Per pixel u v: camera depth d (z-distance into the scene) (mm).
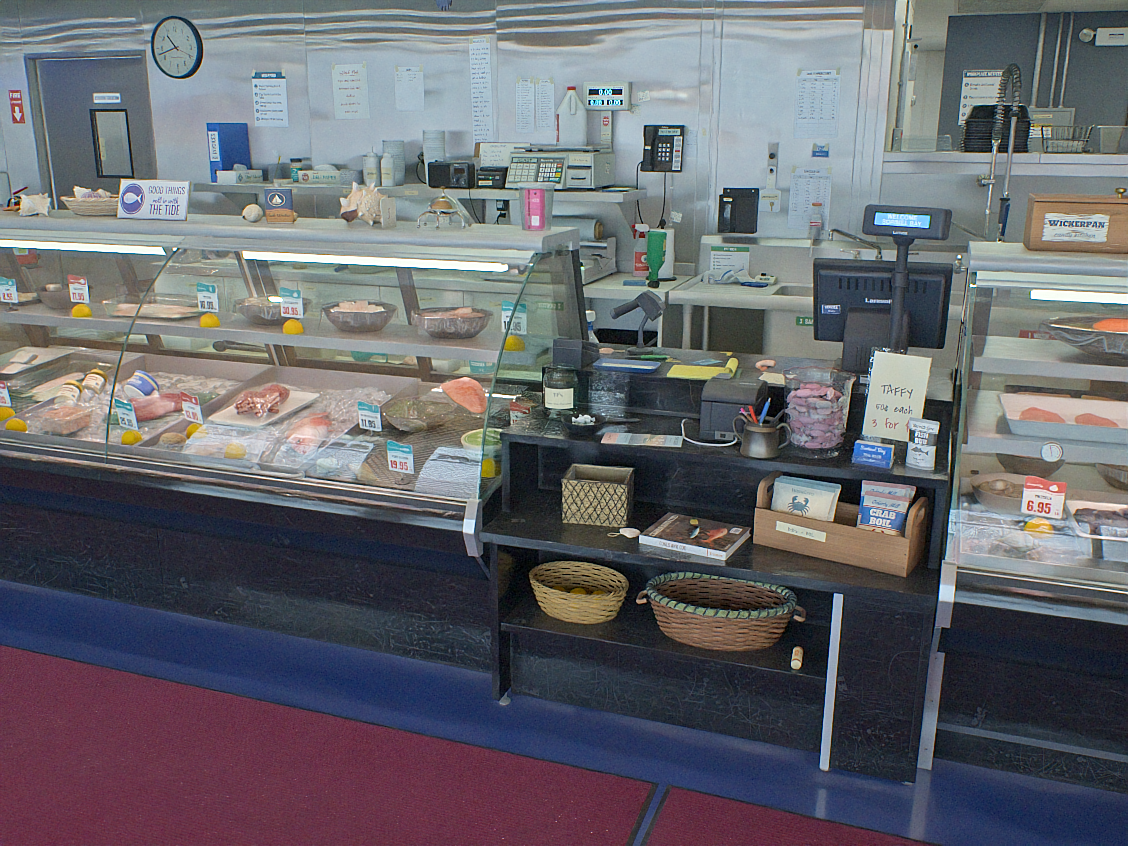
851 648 2525
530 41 5154
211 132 5566
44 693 3009
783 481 2658
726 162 4979
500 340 3317
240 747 2750
